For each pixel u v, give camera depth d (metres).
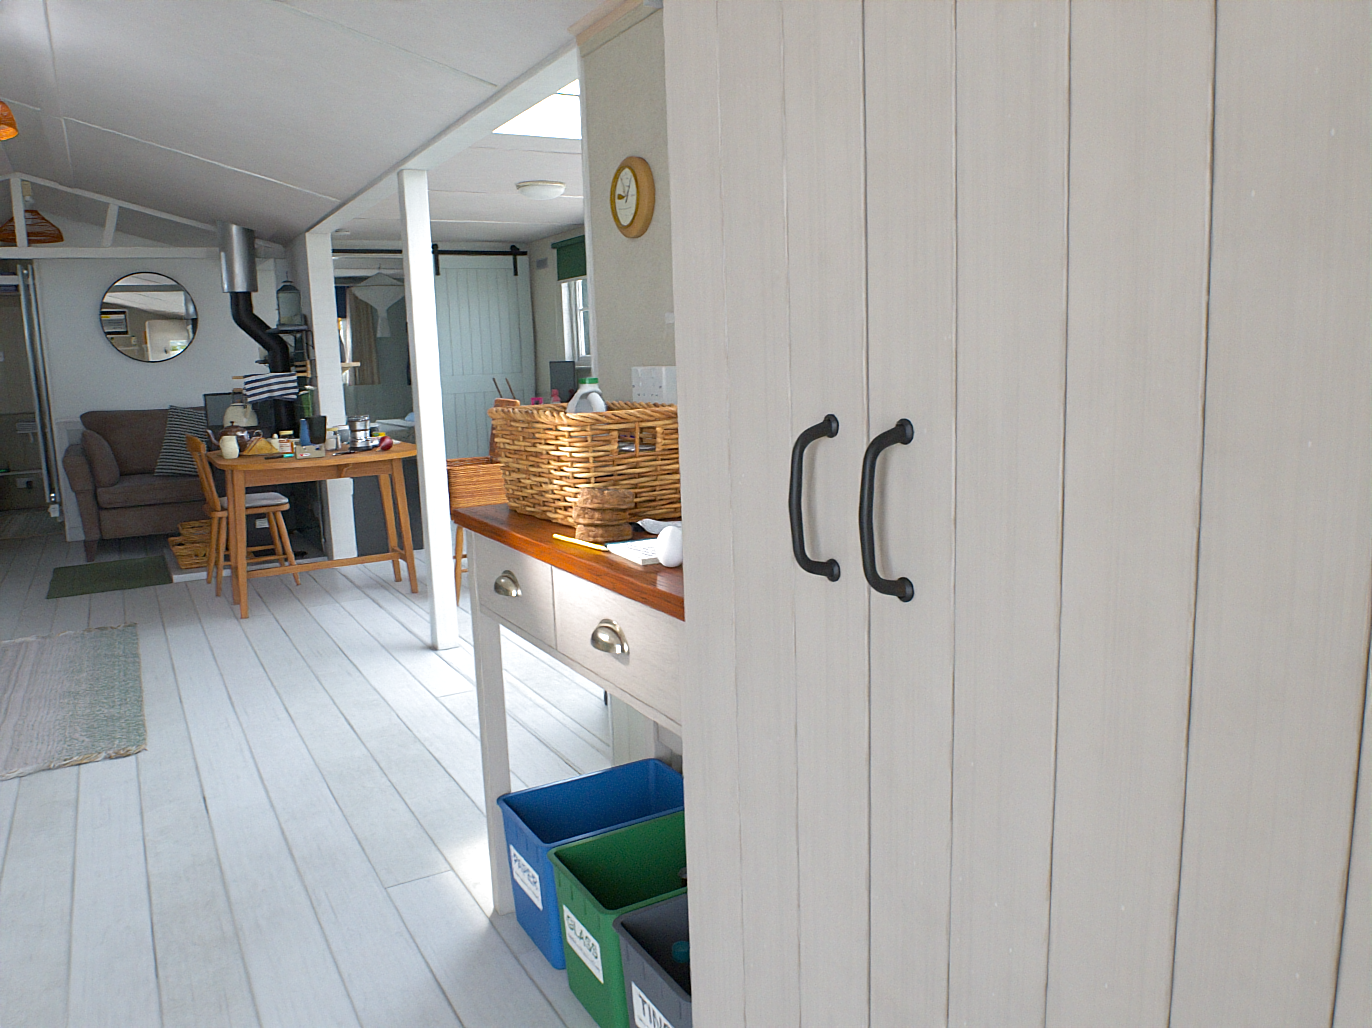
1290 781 0.551
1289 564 0.539
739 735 1.066
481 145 4.470
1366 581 0.505
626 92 2.162
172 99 3.467
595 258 2.382
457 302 8.105
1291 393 0.528
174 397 7.212
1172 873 0.623
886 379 0.807
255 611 4.784
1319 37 0.494
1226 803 0.586
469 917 2.091
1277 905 0.564
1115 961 0.668
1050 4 0.631
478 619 1.990
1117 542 0.634
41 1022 1.765
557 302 8.015
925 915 0.835
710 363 1.036
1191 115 0.559
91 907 2.157
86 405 6.936
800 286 0.891
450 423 8.197
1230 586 0.571
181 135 3.942
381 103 3.084
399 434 9.202
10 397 8.632
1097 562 0.649
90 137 4.267
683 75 1.019
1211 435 0.571
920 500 0.788
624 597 1.399
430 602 4.055
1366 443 0.498
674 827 1.936
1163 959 0.635
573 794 2.121
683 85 1.022
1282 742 0.553
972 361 0.725
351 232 7.255
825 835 0.949
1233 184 0.542
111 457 6.258
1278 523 0.542
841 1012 0.957
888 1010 0.892
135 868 2.328
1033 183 0.660
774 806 1.021
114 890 2.228
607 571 1.386
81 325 6.861
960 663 0.769
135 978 1.897
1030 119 0.655
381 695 3.517
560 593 1.603
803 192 0.872
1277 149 0.519
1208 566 0.581
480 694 2.030
